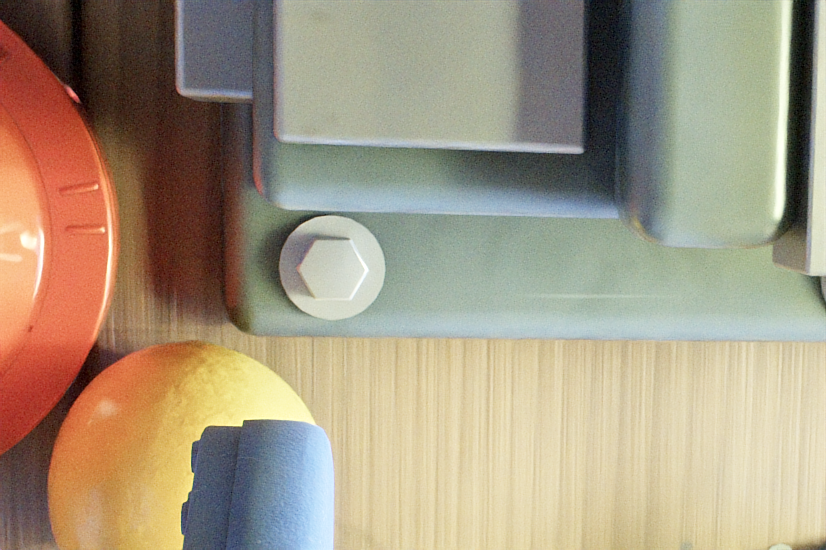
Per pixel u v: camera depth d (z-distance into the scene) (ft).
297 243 1.363
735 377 1.531
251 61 1.123
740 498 1.548
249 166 1.351
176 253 1.402
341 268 1.354
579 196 1.117
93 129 1.349
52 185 1.271
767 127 1.053
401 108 1.056
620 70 1.079
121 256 1.392
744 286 1.461
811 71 1.052
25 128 1.262
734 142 1.049
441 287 1.400
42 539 1.408
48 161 1.269
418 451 1.472
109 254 1.288
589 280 1.428
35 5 1.351
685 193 1.046
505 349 1.478
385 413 1.461
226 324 1.420
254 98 1.073
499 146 1.075
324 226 1.366
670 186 1.044
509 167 1.102
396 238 1.385
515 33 1.066
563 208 1.121
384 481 1.469
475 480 1.488
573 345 1.492
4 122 1.257
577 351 1.494
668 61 1.034
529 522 1.505
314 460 0.501
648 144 1.043
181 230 1.401
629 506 1.524
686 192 1.046
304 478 0.492
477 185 1.099
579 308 1.429
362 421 1.457
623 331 1.449
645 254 1.436
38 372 1.287
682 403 1.523
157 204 1.393
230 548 0.463
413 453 1.472
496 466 1.491
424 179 1.090
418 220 1.388
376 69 1.049
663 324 1.452
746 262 1.458
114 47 1.369
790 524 1.563
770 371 1.538
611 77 1.110
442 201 1.099
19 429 1.290
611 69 1.109
